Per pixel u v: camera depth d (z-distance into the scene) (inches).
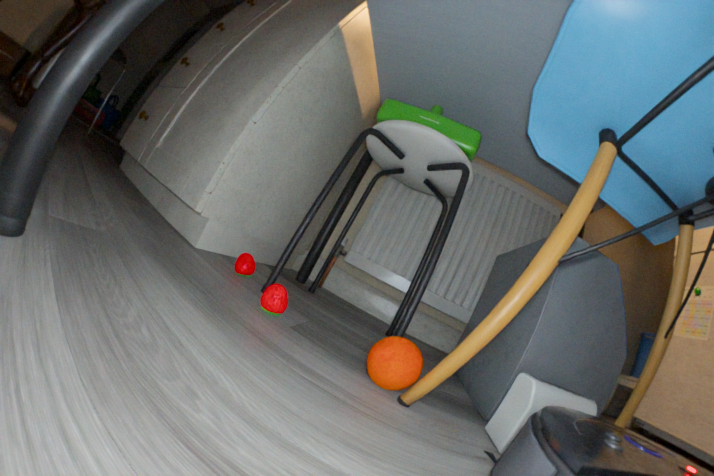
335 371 10.59
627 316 23.75
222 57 20.08
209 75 19.86
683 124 2.77
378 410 8.51
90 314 3.67
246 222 21.21
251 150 17.65
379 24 18.29
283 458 4.01
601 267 11.09
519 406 7.97
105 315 4.20
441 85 22.76
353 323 22.63
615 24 2.90
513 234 28.68
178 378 4.55
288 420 5.60
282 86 16.93
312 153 26.14
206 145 16.84
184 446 2.75
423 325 31.42
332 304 26.54
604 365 9.31
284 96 17.71
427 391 9.46
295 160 23.89
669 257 22.18
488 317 8.93
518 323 13.81
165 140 18.72
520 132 22.08
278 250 29.45
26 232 2.76
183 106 19.19
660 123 3.82
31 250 2.68
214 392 5.00
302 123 21.82
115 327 4.21
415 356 10.56
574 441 2.86
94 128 40.13
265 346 9.43
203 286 11.28
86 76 2.98
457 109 24.97
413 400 9.64
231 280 15.09
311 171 27.84
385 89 28.08
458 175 19.85
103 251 6.57
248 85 17.74
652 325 20.94
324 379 9.28
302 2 21.16
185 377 4.78
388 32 18.90
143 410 2.82
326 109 24.13
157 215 17.26
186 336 6.52
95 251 6.04
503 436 7.46
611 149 6.44
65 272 3.72
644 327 21.66
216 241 18.67
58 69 2.00
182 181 16.08
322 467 4.23
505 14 10.96
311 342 12.76
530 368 10.91
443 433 8.11
